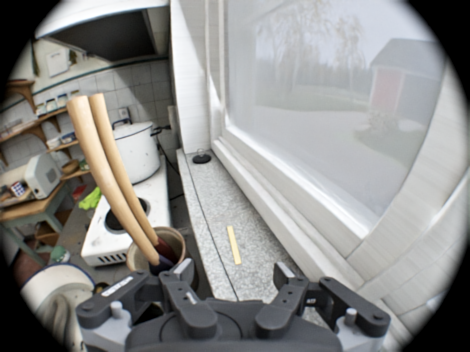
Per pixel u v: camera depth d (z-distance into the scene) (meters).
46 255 0.901
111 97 0.919
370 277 0.114
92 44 0.390
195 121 0.494
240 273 0.196
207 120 0.509
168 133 1.266
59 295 0.186
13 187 0.492
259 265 0.206
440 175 0.055
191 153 0.541
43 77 0.556
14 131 0.469
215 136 0.516
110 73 0.827
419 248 0.060
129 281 0.067
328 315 0.063
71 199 1.039
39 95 0.597
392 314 0.076
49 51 0.489
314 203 0.193
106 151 0.147
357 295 0.054
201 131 0.520
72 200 1.048
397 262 0.077
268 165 0.287
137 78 0.938
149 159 0.566
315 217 0.195
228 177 0.408
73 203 1.064
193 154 0.533
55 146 0.738
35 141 0.719
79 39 0.301
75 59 0.610
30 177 0.580
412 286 0.068
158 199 0.488
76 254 0.339
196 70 0.410
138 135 0.492
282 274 0.103
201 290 0.318
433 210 0.060
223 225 0.274
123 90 0.937
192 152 0.548
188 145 0.527
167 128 0.734
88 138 0.102
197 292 0.313
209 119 0.506
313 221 0.200
